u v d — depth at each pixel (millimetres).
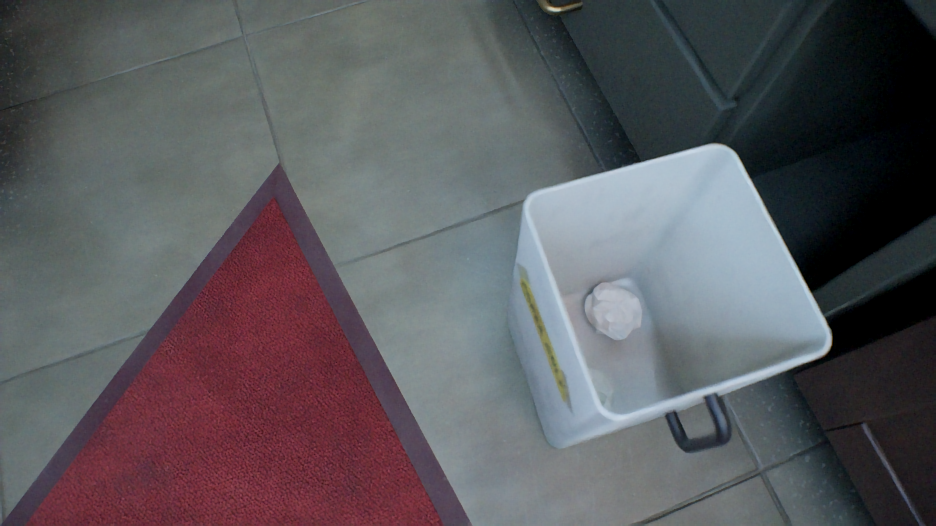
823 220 589
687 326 548
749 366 463
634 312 592
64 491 563
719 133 505
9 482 570
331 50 762
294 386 600
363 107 729
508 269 651
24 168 700
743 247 431
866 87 500
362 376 603
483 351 617
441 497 564
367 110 728
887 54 455
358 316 631
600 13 593
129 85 743
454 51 760
